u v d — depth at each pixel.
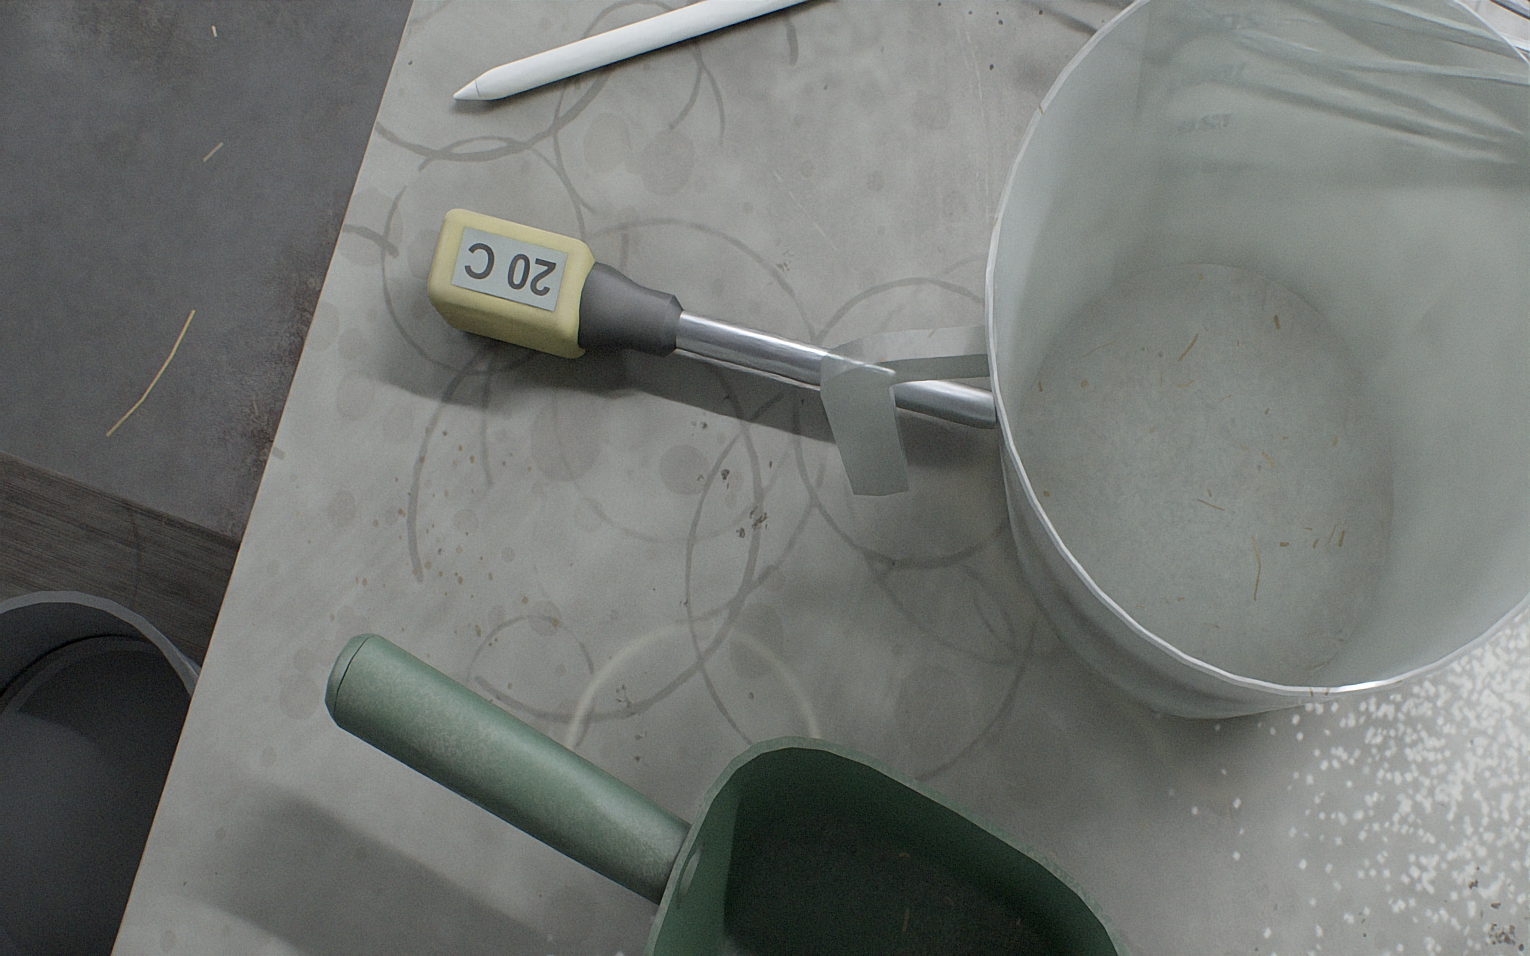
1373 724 0.551
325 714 0.564
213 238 1.549
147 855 0.558
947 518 0.567
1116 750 0.553
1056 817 0.550
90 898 0.971
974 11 0.595
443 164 0.593
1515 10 0.569
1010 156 0.586
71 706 0.989
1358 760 0.550
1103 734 0.554
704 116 0.593
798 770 0.515
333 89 1.568
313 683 0.566
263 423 1.520
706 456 0.573
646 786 0.556
